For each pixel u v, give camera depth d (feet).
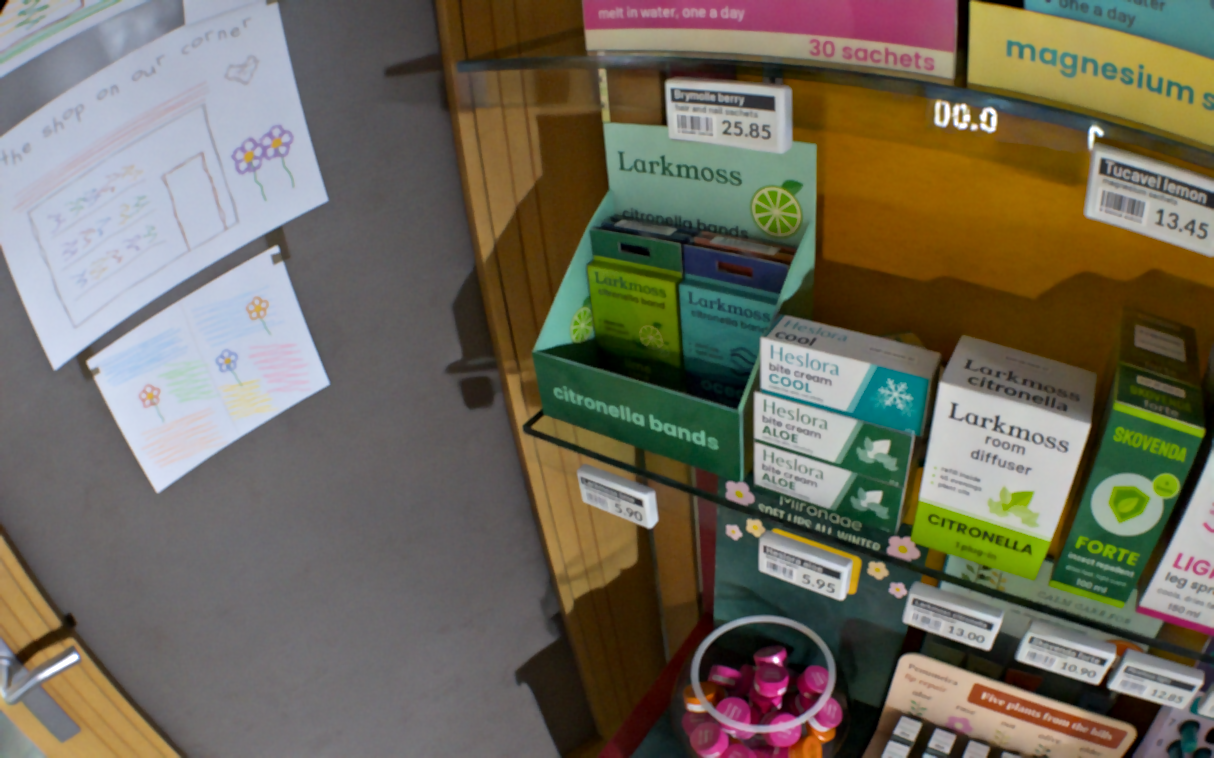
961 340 1.446
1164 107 0.842
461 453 2.633
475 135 2.054
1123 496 1.243
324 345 2.066
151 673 1.939
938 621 1.531
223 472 1.957
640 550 3.549
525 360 2.588
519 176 2.243
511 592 3.126
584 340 2.086
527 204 2.314
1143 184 0.846
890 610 2.560
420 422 2.449
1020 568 1.473
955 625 1.511
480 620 3.060
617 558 3.452
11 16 0.849
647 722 2.887
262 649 2.288
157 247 1.531
